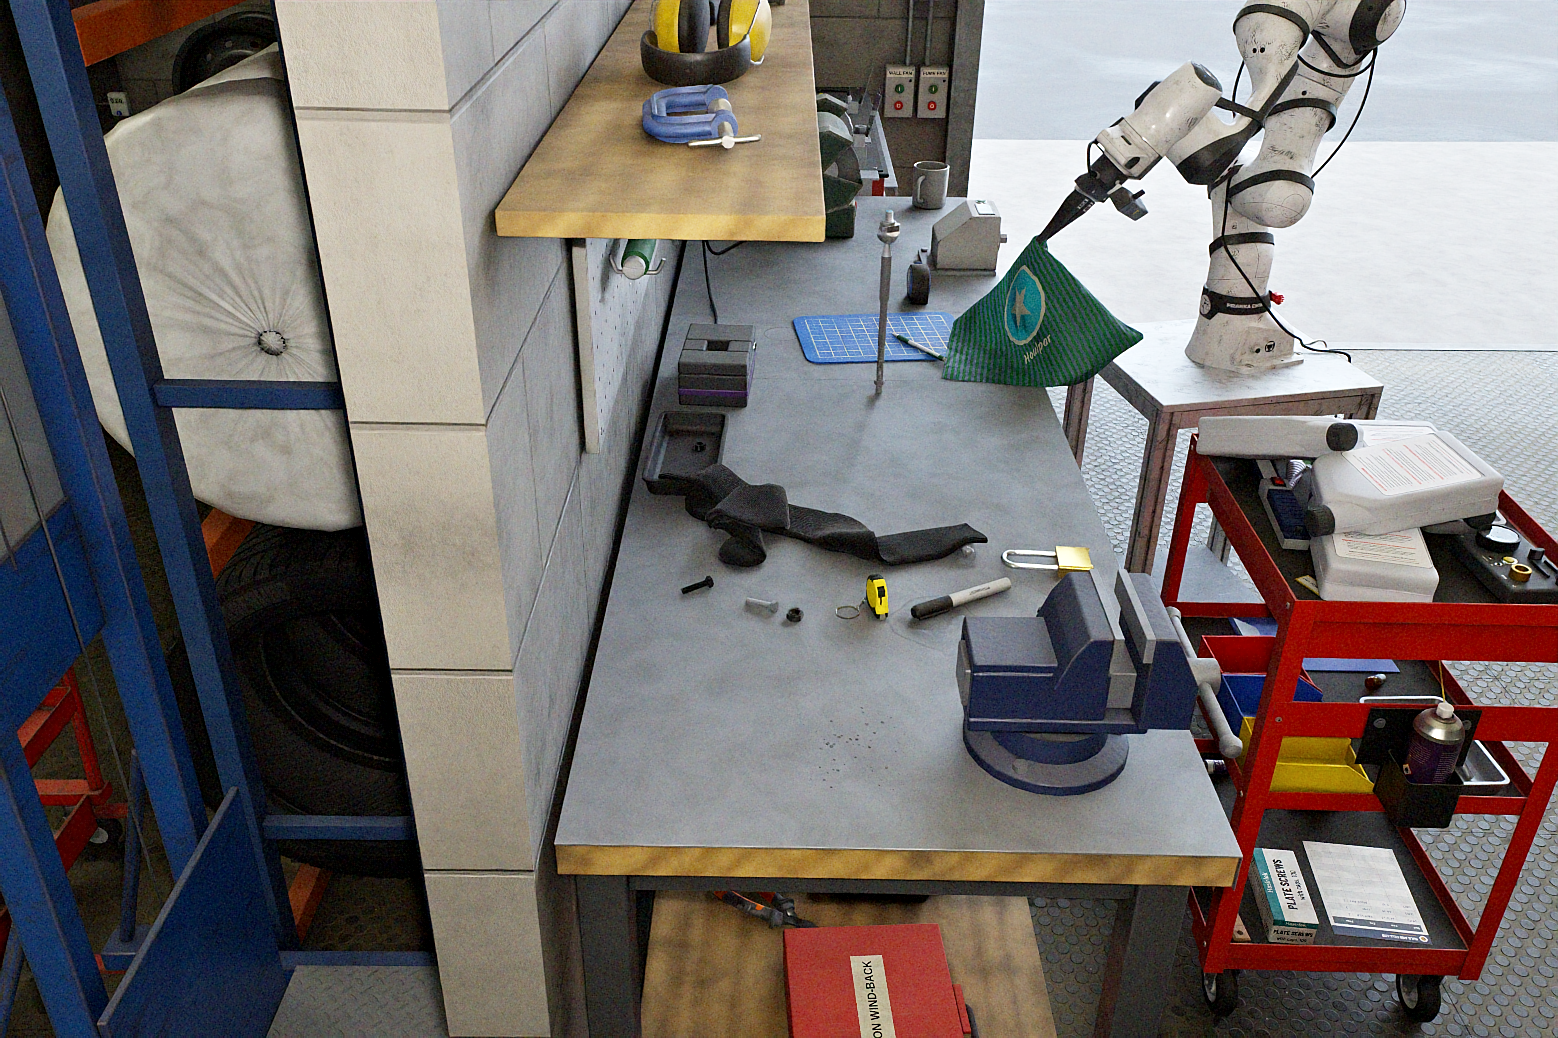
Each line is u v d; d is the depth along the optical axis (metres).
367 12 0.819
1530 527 1.928
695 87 1.239
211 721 1.928
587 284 1.334
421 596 1.036
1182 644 1.355
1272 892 2.111
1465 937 2.096
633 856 1.229
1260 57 2.109
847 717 1.387
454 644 1.059
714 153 1.115
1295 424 1.922
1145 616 1.250
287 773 2.414
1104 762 1.304
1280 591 1.778
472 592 1.034
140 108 4.138
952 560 1.668
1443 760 1.758
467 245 0.900
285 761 2.429
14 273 1.405
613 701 1.406
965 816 1.257
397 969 2.083
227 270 1.709
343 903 2.344
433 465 0.977
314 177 0.870
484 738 1.108
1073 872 1.233
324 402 1.682
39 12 1.439
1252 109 2.090
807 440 1.965
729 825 1.242
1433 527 1.930
